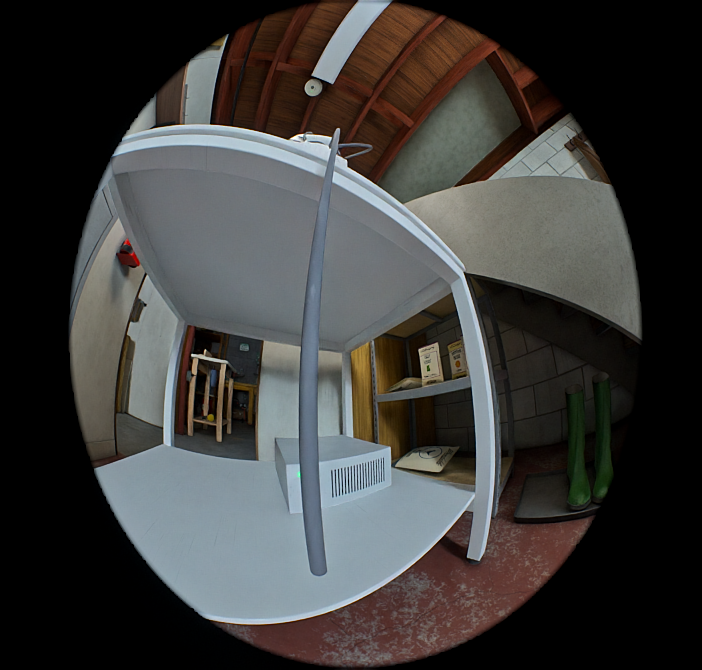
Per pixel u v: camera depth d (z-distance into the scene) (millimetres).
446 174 1332
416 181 1478
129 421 518
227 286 473
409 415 1244
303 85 581
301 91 627
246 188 226
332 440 625
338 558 159
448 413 1334
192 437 1122
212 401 2771
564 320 521
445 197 613
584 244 125
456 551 242
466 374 801
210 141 109
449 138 965
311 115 802
